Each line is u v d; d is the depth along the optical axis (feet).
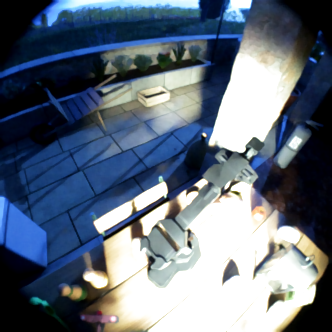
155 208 3.334
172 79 10.999
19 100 7.295
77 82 8.602
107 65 9.778
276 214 3.290
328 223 5.902
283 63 2.901
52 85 7.942
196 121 9.411
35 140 6.934
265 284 2.441
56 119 7.403
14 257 3.263
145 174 6.787
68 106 7.433
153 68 11.152
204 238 2.904
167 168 7.072
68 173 6.512
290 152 6.917
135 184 6.446
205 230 2.996
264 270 2.331
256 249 2.827
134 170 6.872
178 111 9.884
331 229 5.739
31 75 7.632
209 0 30.961
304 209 6.264
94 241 5.010
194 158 6.735
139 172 6.826
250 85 3.648
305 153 8.454
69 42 17.851
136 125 8.744
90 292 2.243
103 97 8.956
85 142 7.681
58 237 4.960
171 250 1.456
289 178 7.241
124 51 9.829
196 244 2.800
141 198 3.089
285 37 2.655
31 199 5.659
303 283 1.856
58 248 4.753
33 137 6.799
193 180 6.779
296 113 9.746
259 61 3.244
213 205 3.123
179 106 10.238
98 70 9.021
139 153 7.498
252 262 2.684
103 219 2.767
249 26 3.043
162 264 1.438
